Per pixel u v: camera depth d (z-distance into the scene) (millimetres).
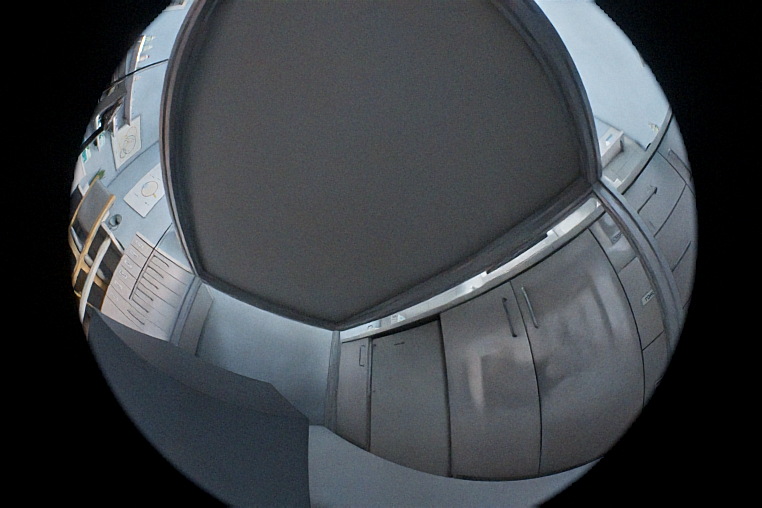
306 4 109
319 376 1235
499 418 323
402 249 503
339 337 997
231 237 474
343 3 117
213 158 282
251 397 157
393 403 700
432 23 143
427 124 267
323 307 847
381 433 620
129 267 374
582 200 295
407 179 347
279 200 379
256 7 86
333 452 336
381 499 100
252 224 433
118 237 455
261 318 1242
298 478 67
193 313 682
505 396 362
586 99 132
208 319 930
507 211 397
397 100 240
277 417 121
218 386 135
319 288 689
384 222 430
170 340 372
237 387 179
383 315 777
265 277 650
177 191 303
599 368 167
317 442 400
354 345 1206
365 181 351
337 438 480
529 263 519
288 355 1200
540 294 450
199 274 627
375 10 130
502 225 432
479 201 379
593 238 341
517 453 179
